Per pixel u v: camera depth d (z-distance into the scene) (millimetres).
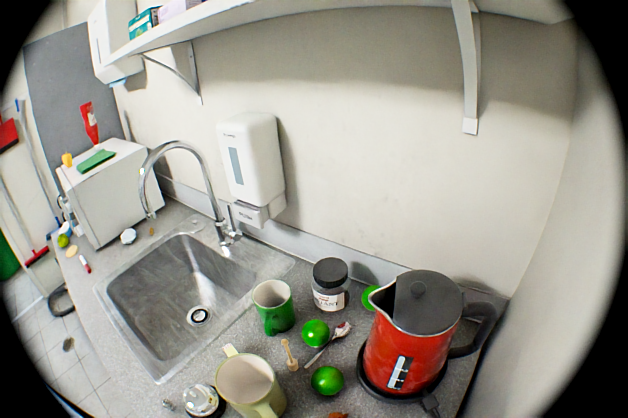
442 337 325
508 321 402
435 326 320
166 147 615
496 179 391
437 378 418
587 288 147
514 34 270
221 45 594
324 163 591
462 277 512
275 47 518
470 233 462
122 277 762
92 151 1040
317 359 515
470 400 378
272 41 514
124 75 783
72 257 827
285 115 589
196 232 917
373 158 517
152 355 524
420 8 335
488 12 273
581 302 150
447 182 449
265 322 514
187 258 964
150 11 468
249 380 464
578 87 232
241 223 887
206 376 483
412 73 398
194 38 625
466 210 449
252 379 466
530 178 350
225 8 266
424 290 350
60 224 1766
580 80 221
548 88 273
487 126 364
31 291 1721
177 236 921
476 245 463
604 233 140
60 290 1727
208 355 530
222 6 267
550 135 301
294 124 587
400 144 471
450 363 453
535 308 280
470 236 464
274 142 607
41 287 1643
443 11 317
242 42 556
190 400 389
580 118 232
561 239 260
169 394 436
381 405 408
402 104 434
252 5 269
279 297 618
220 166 822
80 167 833
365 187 559
